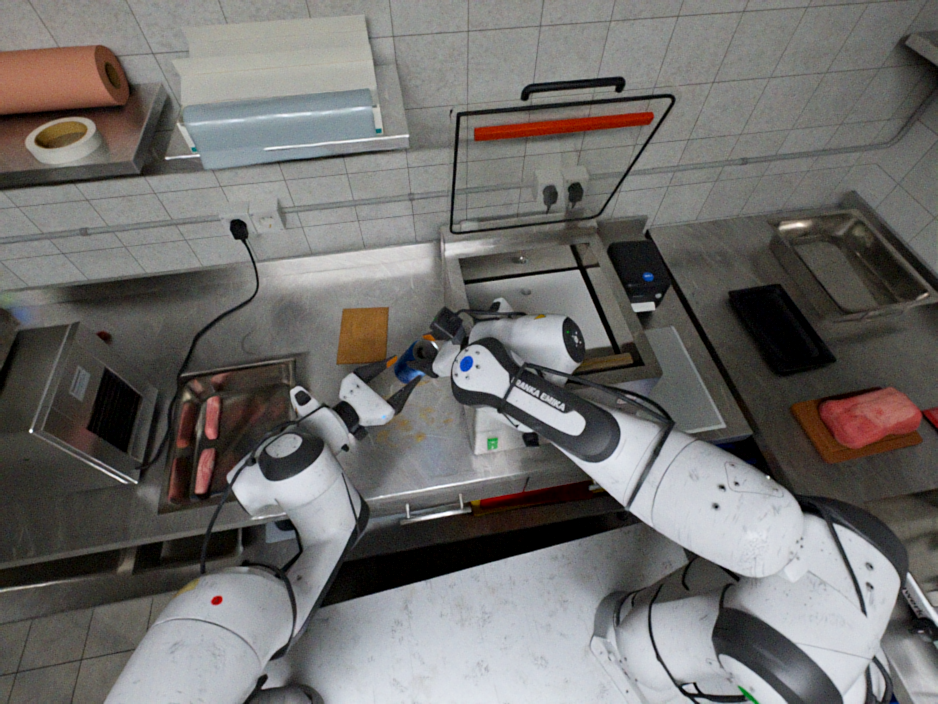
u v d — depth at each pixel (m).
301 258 1.329
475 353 0.622
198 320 1.277
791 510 0.424
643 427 0.513
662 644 0.661
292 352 1.221
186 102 0.779
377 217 1.288
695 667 0.634
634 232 1.480
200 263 1.312
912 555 0.897
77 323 0.905
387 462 1.057
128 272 1.294
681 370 1.200
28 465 0.869
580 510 1.682
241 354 1.216
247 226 1.179
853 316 1.262
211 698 0.380
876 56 1.152
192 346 1.222
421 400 1.146
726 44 1.062
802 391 1.168
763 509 0.421
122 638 1.621
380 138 0.824
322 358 1.211
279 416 1.118
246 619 0.436
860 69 1.174
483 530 1.641
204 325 1.268
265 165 1.107
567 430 0.526
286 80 0.805
